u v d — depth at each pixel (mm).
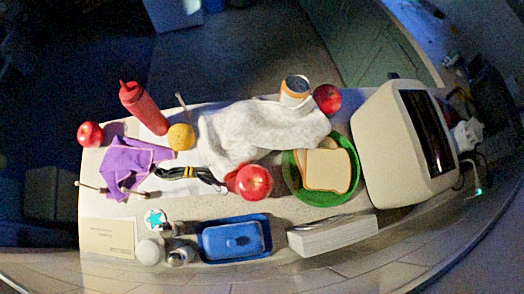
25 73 2228
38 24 1970
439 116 268
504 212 83
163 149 485
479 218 129
